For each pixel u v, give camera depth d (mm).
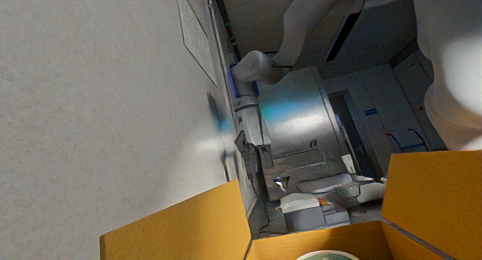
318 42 2459
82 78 175
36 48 143
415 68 3060
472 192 181
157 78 314
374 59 3380
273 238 338
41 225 119
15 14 135
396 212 280
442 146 2946
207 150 466
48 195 127
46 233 121
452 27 236
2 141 112
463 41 228
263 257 335
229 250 237
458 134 292
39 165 126
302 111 1928
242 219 331
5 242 103
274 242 336
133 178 205
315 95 1943
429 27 257
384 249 301
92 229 149
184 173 320
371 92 3534
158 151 263
